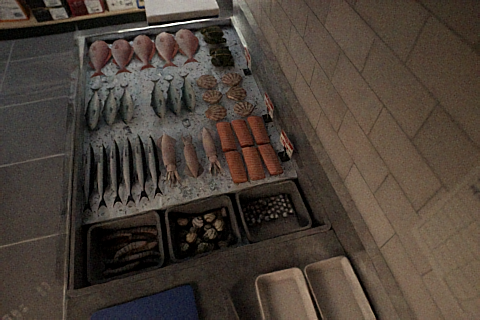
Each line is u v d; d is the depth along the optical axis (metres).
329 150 0.918
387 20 0.572
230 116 1.250
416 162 0.577
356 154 0.777
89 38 1.492
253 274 0.842
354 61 0.705
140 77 1.375
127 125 1.207
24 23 2.904
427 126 0.532
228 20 1.612
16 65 2.736
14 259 1.725
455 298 0.543
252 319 0.777
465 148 0.464
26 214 1.889
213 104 1.286
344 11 0.701
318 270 0.847
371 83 0.661
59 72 2.683
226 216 1.043
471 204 0.472
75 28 3.035
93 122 1.172
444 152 0.506
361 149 0.751
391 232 0.700
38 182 2.026
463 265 0.511
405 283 0.684
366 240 0.778
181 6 1.719
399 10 0.536
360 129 0.737
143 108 1.263
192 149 1.104
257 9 1.310
